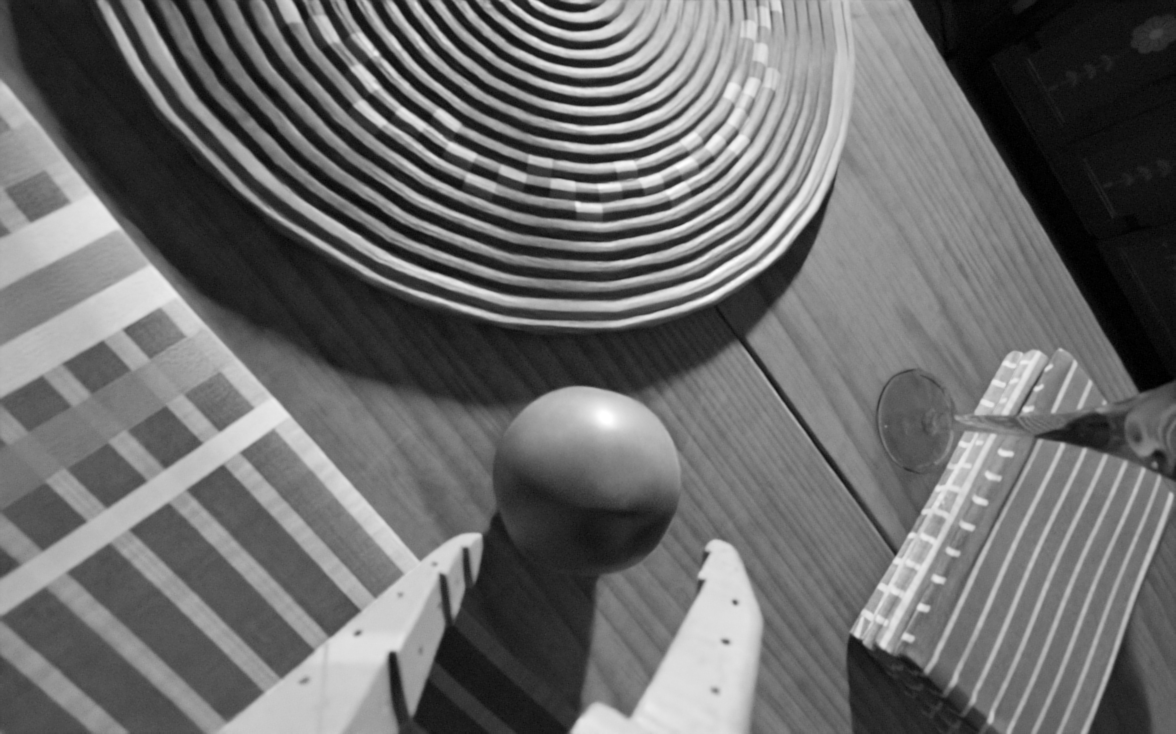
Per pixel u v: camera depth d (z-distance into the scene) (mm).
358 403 142
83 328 120
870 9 234
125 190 128
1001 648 190
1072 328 265
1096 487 221
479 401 154
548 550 115
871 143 225
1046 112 1319
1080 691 204
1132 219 1325
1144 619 261
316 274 141
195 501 125
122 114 129
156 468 123
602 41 175
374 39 149
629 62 178
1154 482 236
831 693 188
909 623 183
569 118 168
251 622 126
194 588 123
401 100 150
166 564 121
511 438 127
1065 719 199
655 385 175
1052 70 1263
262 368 134
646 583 167
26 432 115
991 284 245
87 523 117
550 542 114
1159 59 1114
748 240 188
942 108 245
